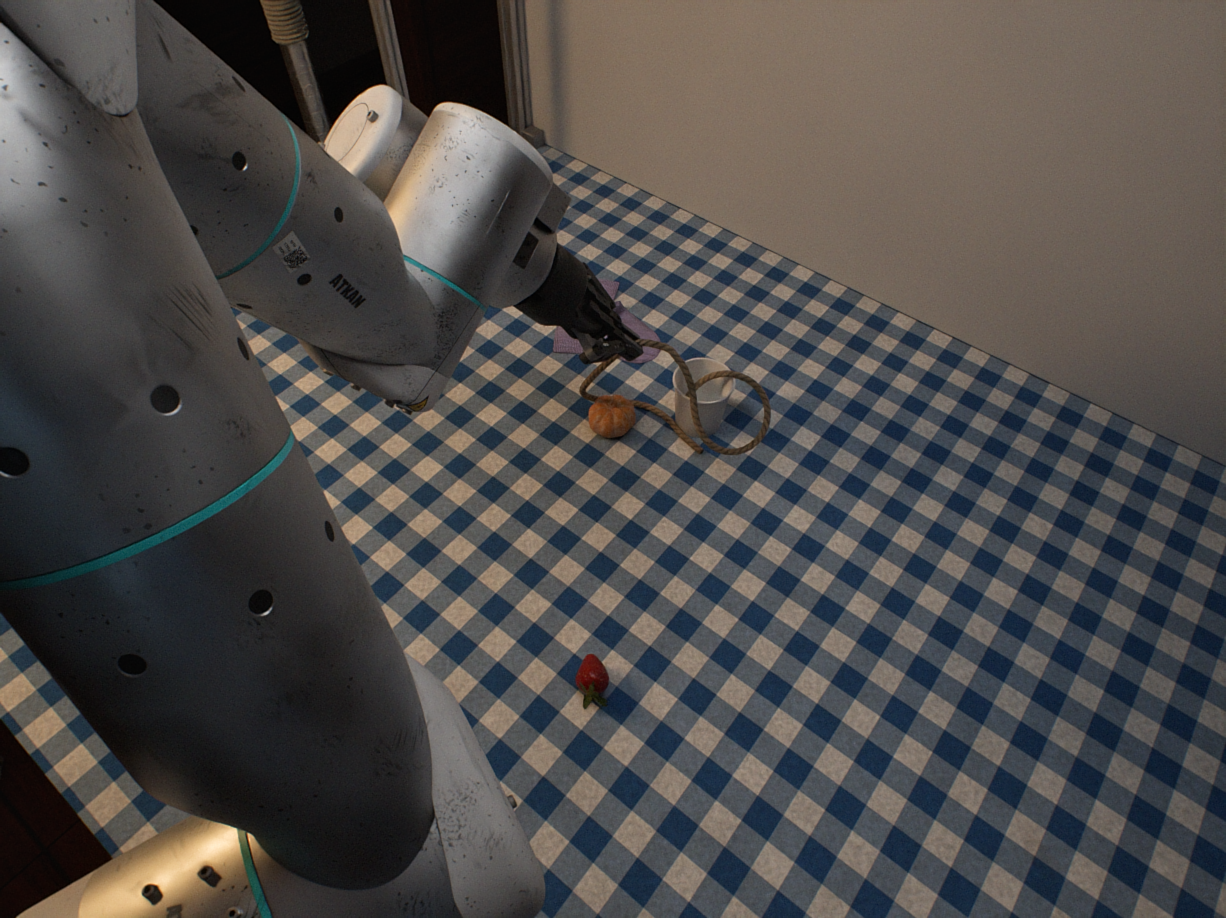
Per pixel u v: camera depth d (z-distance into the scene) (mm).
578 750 749
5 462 203
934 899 678
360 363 519
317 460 952
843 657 812
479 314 573
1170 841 711
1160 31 746
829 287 1167
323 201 403
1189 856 704
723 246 1220
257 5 2595
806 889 681
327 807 280
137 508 219
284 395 1014
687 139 1181
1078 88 819
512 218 554
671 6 1057
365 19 2942
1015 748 759
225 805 265
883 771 743
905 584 865
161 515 223
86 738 746
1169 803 731
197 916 292
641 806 719
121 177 211
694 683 791
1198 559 893
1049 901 679
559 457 962
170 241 226
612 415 953
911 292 1104
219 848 310
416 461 954
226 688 247
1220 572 883
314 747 270
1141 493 948
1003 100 871
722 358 1072
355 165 573
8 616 233
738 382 1045
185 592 232
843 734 763
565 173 1332
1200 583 874
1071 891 684
